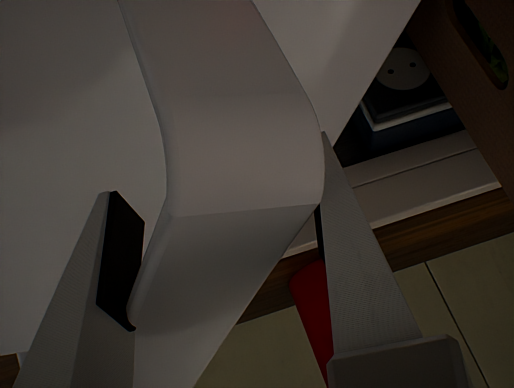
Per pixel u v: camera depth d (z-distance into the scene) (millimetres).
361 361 108
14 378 614
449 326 1490
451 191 587
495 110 461
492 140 482
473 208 617
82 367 137
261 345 1506
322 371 580
